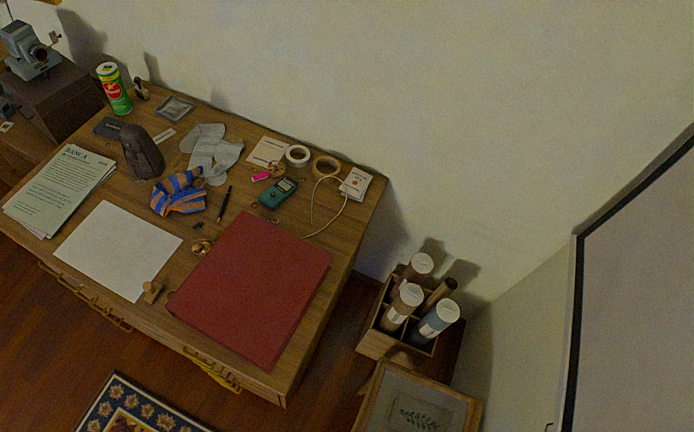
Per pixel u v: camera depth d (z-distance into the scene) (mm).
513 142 933
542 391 903
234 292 849
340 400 1582
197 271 865
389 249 1576
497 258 1325
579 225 1047
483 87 853
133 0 1059
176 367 1558
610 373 634
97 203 1009
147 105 1256
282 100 1152
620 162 841
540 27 698
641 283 656
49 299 1621
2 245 1723
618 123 773
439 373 1705
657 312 582
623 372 602
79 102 1202
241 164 1162
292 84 1084
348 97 1039
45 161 1063
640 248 700
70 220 966
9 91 1162
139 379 1503
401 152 1119
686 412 423
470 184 1105
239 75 1141
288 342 874
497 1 695
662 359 524
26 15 1319
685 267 556
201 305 820
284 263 908
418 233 1403
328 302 945
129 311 858
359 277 1887
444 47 817
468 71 838
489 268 1391
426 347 1493
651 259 654
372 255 1676
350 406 1573
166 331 845
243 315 822
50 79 1135
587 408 651
